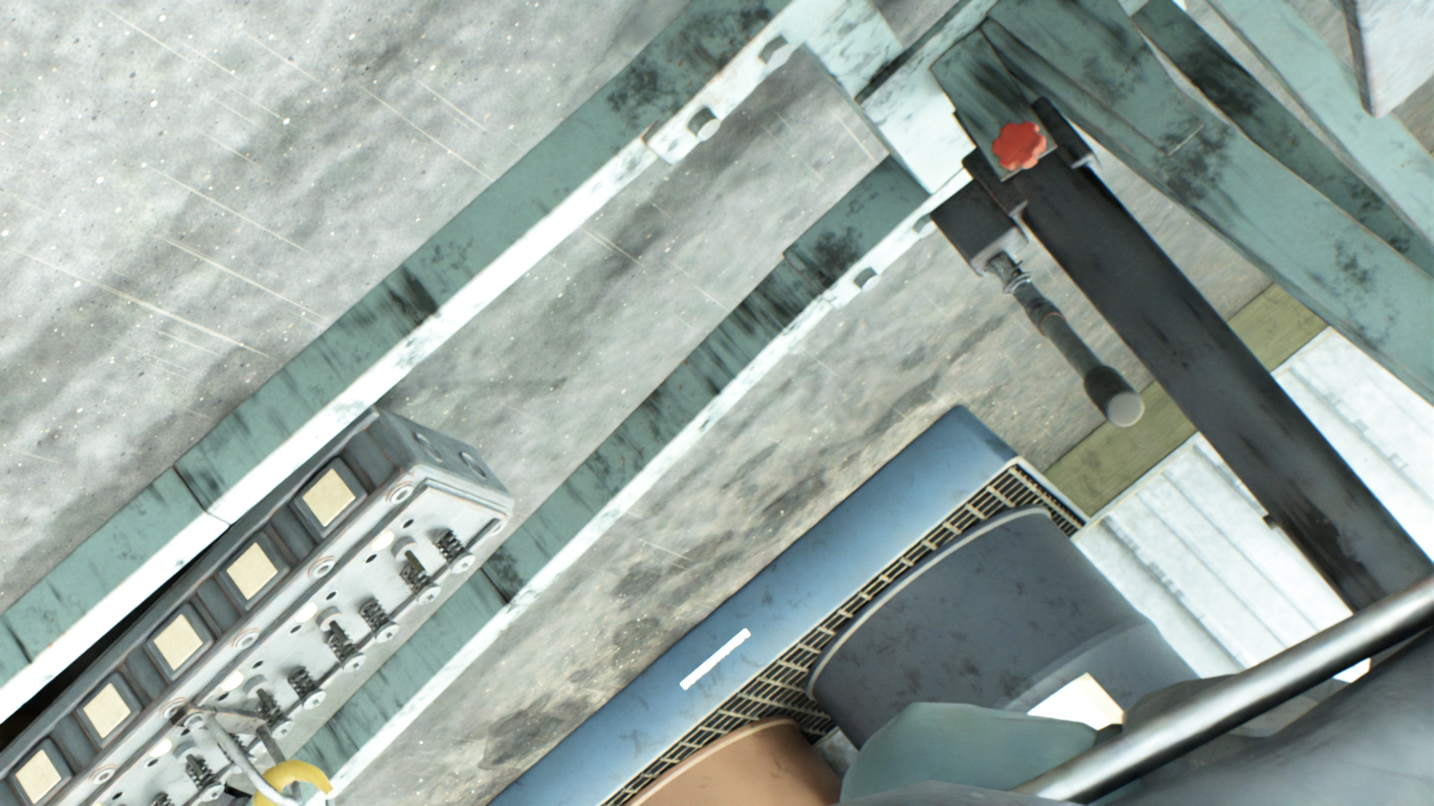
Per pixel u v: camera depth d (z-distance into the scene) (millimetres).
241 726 2552
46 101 1788
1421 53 916
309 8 1878
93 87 1806
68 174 1882
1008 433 4029
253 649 2407
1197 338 1973
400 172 2169
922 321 3310
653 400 2623
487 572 2769
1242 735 134
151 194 1971
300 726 3259
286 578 2348
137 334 2146
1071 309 3650
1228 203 1968
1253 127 2189
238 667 2417
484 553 3103
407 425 2372
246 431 2092
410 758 3661
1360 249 1905
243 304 2209
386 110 2068
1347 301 1907
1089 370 1741
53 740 2507
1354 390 4102
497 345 2595
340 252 2230
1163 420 4259
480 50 2073
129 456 2331
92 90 1809
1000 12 2087
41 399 2147
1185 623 4224
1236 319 4204
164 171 1954
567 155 1994
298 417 2070
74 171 1883
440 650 2813
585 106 1995
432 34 2009
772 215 2719
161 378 2238
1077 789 84
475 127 2178
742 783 4008
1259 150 1958
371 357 2046
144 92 1848
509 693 3668
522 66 2135
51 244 1950
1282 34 1796
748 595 3880
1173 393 1999
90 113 1832
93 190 1920
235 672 2423
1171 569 4247
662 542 3476
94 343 2118
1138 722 138
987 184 2094
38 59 1742
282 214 2115
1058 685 3683
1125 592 4287
